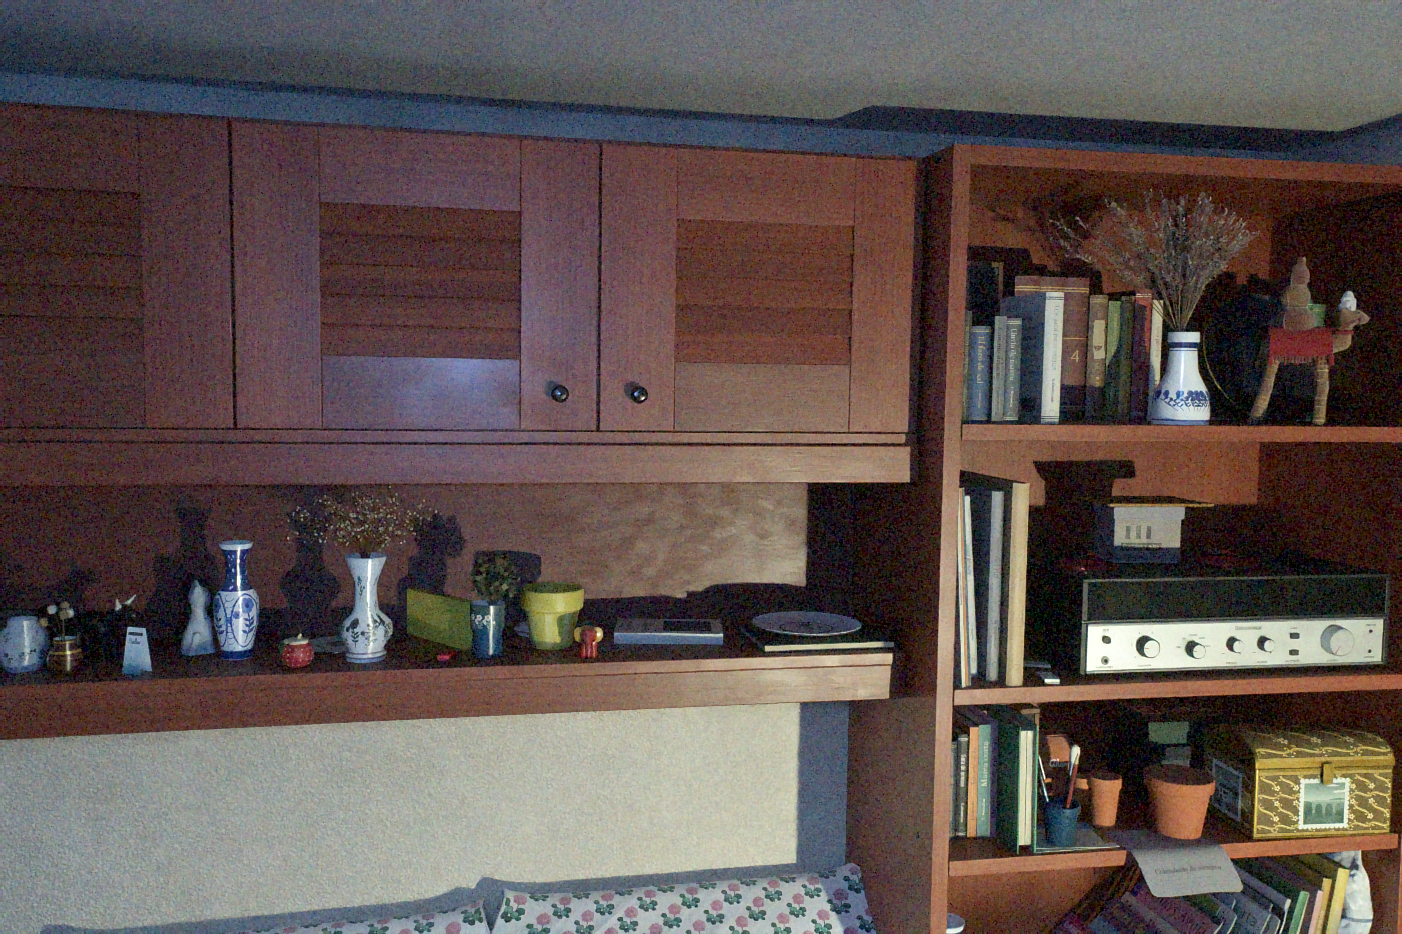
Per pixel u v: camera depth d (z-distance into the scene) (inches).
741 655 75.00
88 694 66.88
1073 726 91.92
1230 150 91.46
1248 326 83.76
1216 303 91.62
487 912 83.17
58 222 64.23
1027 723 75.58
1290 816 78.37
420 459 68.29
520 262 68.96
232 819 80.21
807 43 63.52
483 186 68.17
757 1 56.56
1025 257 88.15
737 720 86.93
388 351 67.87
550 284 69.34
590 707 72.96
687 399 71.57
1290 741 79.02
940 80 71.03
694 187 70.65
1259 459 93.35
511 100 78.04
